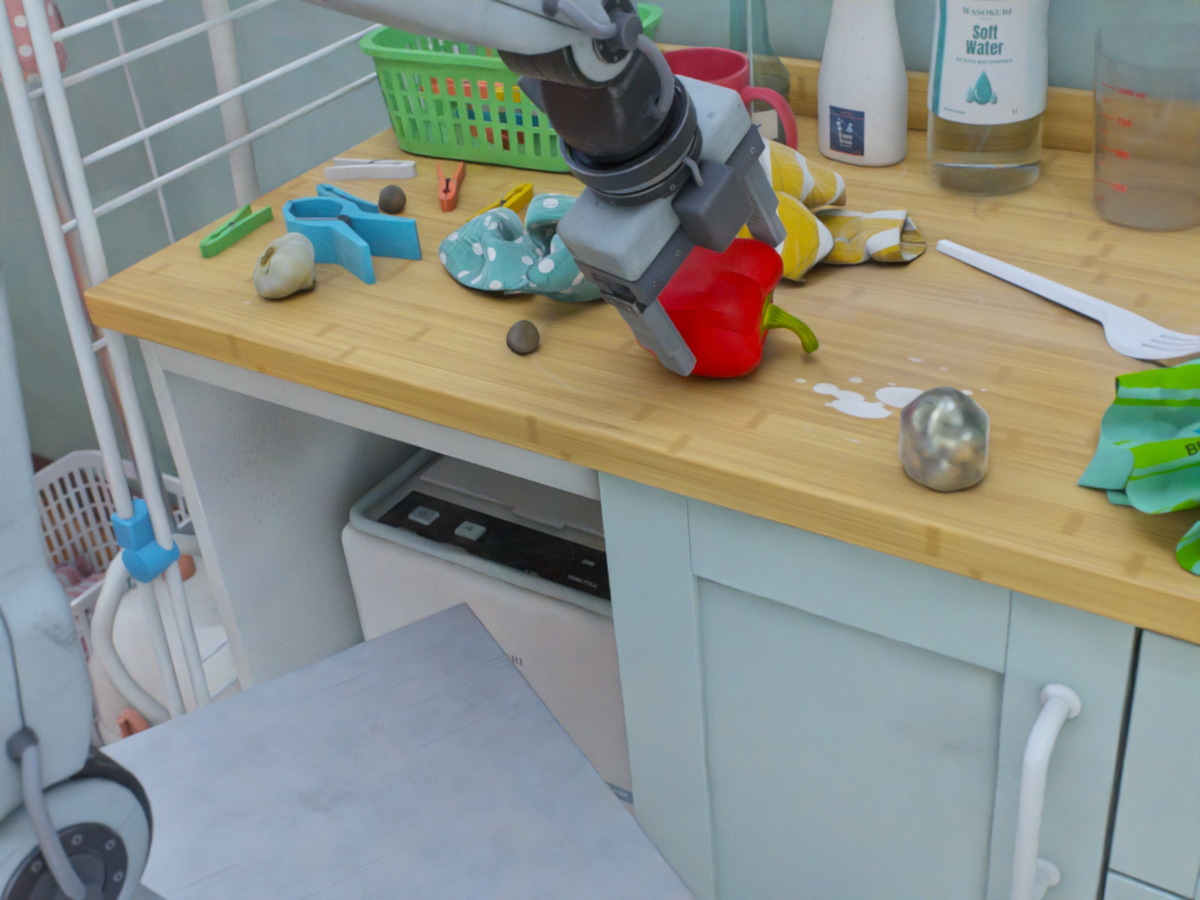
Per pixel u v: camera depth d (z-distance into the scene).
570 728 1.176
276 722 0.886
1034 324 0.864
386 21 0.576
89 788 0.508
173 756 0.868
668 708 0.906
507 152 1.138
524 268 0.942
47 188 0.992
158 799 0.839
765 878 0.948
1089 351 0.832
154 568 1.169
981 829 0.815
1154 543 0.678
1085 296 0.861
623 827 0.791
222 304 0.983
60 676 0.477
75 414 2.134
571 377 0.857
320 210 1.057
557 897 0.754
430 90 1.139
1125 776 0.730
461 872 0.774
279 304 0.975
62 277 1.028
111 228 1.847
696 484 0.780
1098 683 0.710
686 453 0.777
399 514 1.228
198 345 0.973
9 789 0.473
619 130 0.670
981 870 0.831
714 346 0.813
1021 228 0.977
